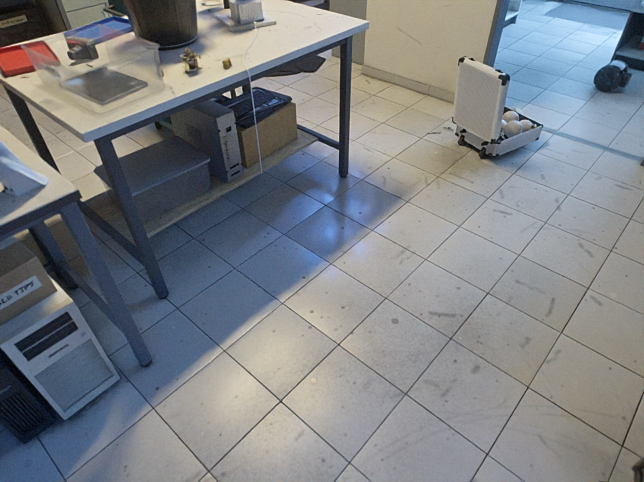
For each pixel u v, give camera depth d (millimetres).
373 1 3135
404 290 1852
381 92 3261
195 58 1498
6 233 994
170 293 1852
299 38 1780
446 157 2603
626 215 2196
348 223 2173
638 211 2219
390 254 2010
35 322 1213
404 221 2180
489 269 1936
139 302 1819
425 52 3068
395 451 1371
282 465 1344
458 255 2002
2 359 1246
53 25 3632
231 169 2076
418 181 2427
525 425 1427
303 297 1829
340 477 1318
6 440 1408
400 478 1314
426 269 1939
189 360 1616
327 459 1356
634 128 2832
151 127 2905
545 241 2064
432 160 2581
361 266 1957
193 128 2046
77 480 1319
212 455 1368
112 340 1683
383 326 1718
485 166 2529
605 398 1492
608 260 1969
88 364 1420
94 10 3483
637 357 1607
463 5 2736
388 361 1605
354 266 1957
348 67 2047
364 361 1606
